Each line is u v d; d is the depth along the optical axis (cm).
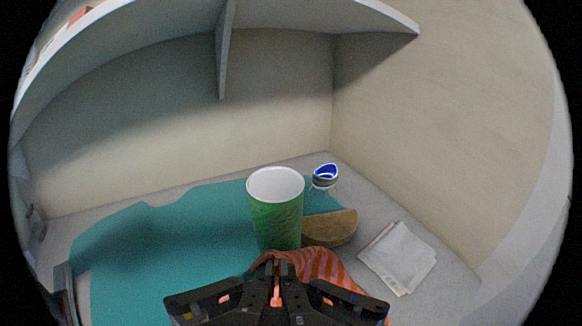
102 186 35.0
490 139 17.4
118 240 27.4
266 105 50.1
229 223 37.2
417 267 24.7
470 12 10.8
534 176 7.5
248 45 39.8
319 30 41.8
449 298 16.9
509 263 10.0
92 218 30.2
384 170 45.3
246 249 31.8
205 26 27.7
